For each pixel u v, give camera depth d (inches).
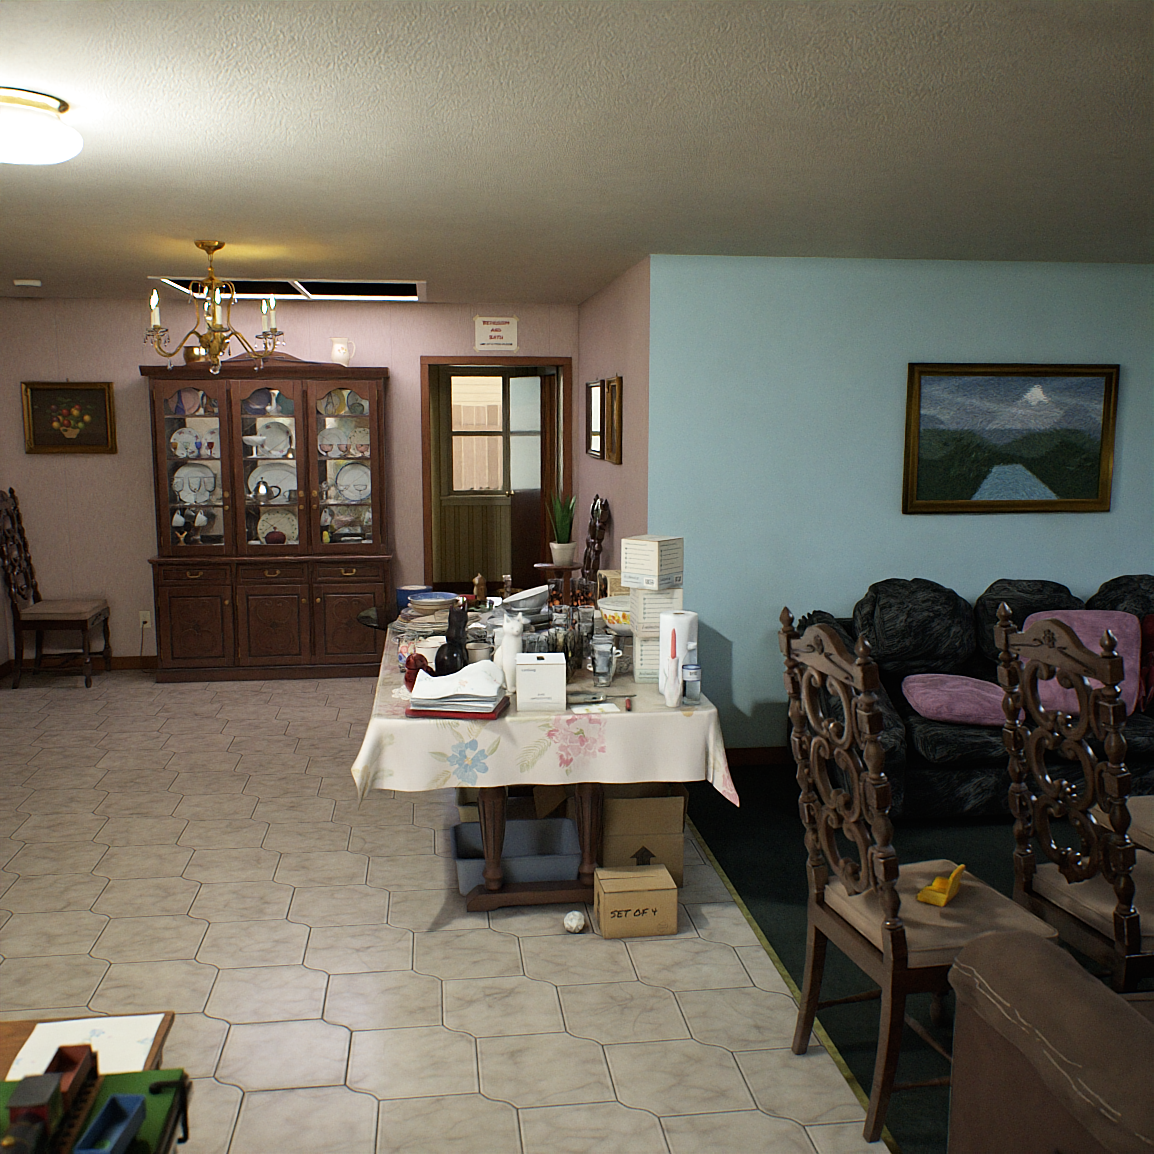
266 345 200.43
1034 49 87.75
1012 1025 84.99
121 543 295.66
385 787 142.47
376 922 152.58
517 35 84.64
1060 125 111.18
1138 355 218.53
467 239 186.44
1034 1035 82.87
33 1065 86.28
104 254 205.21
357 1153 105.23
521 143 119.03
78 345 287.30
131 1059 87.08
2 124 97.82
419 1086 115.65
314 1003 131.77
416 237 184.34
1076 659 106.68
